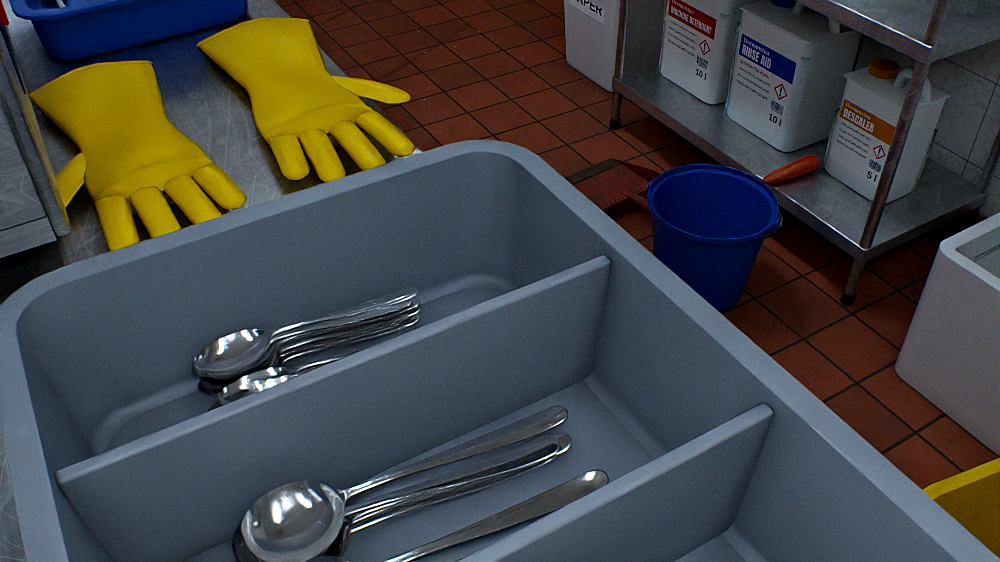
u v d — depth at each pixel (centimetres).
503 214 57.0
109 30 87.3
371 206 53.4
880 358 179.1
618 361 50.2
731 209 194.6
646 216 217.4
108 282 47.0
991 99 188.8
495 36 296.8
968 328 155.2
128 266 47.2
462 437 49.8
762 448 41.1
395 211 54.5
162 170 66.2
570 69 277.7
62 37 85.4
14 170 55.8
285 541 41.0
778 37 197.0
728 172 191.7
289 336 52.2
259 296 52.4
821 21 198.3
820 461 37.9
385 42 294.3
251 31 86.8
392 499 43.7
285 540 41.1
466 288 59.7
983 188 195.1
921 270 200.5
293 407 41.6
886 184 170.6
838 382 174.2
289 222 51.0
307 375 41.6
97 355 48.8
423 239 56.7
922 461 158.8
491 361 47.4
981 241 160.1
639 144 243.1
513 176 55.0
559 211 51.4
